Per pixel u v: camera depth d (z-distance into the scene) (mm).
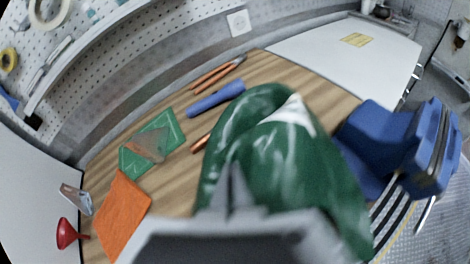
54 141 262
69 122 280
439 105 89
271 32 507
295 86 338
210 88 417
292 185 135
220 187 101
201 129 329
